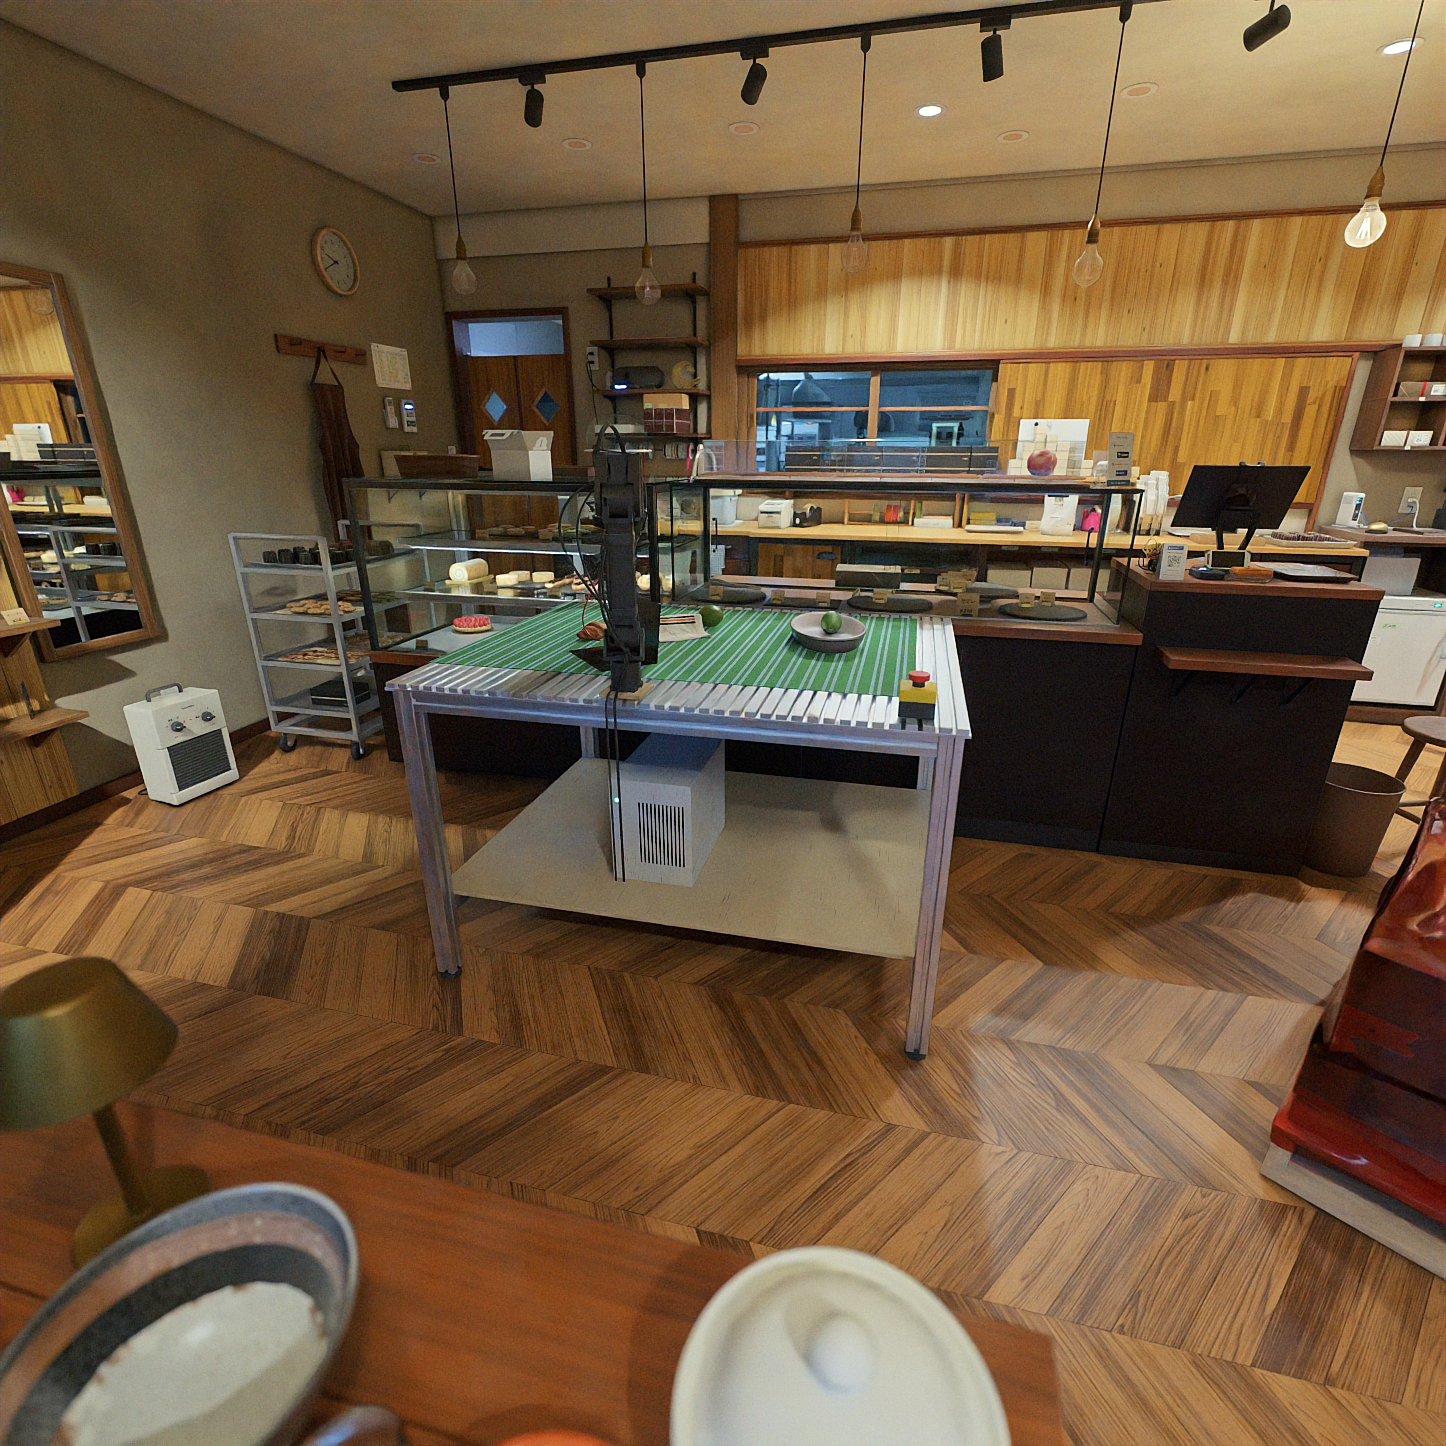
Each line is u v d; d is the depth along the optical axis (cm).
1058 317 376.7
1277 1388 107.3
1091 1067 162.8
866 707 146.9
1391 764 320.7
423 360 437.5
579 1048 167.4
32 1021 41.7
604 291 402.4
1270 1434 102.2
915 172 360.7
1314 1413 104.5
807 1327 37.0
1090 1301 118.1
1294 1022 175.9
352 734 314.8
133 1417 39.4
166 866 239.2
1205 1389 107.1
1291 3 223.0
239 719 338.7
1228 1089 157.4
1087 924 211.9
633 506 142.3
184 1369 41.6
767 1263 43.0
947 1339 39.9
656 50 250.1
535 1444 37.6
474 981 188.3
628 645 150.9
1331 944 203.7
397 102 289.5
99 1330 39.8
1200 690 224.3
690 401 434.8
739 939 204.8
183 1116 59.3
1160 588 217.1
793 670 170.7
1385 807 225.2
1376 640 353.9
